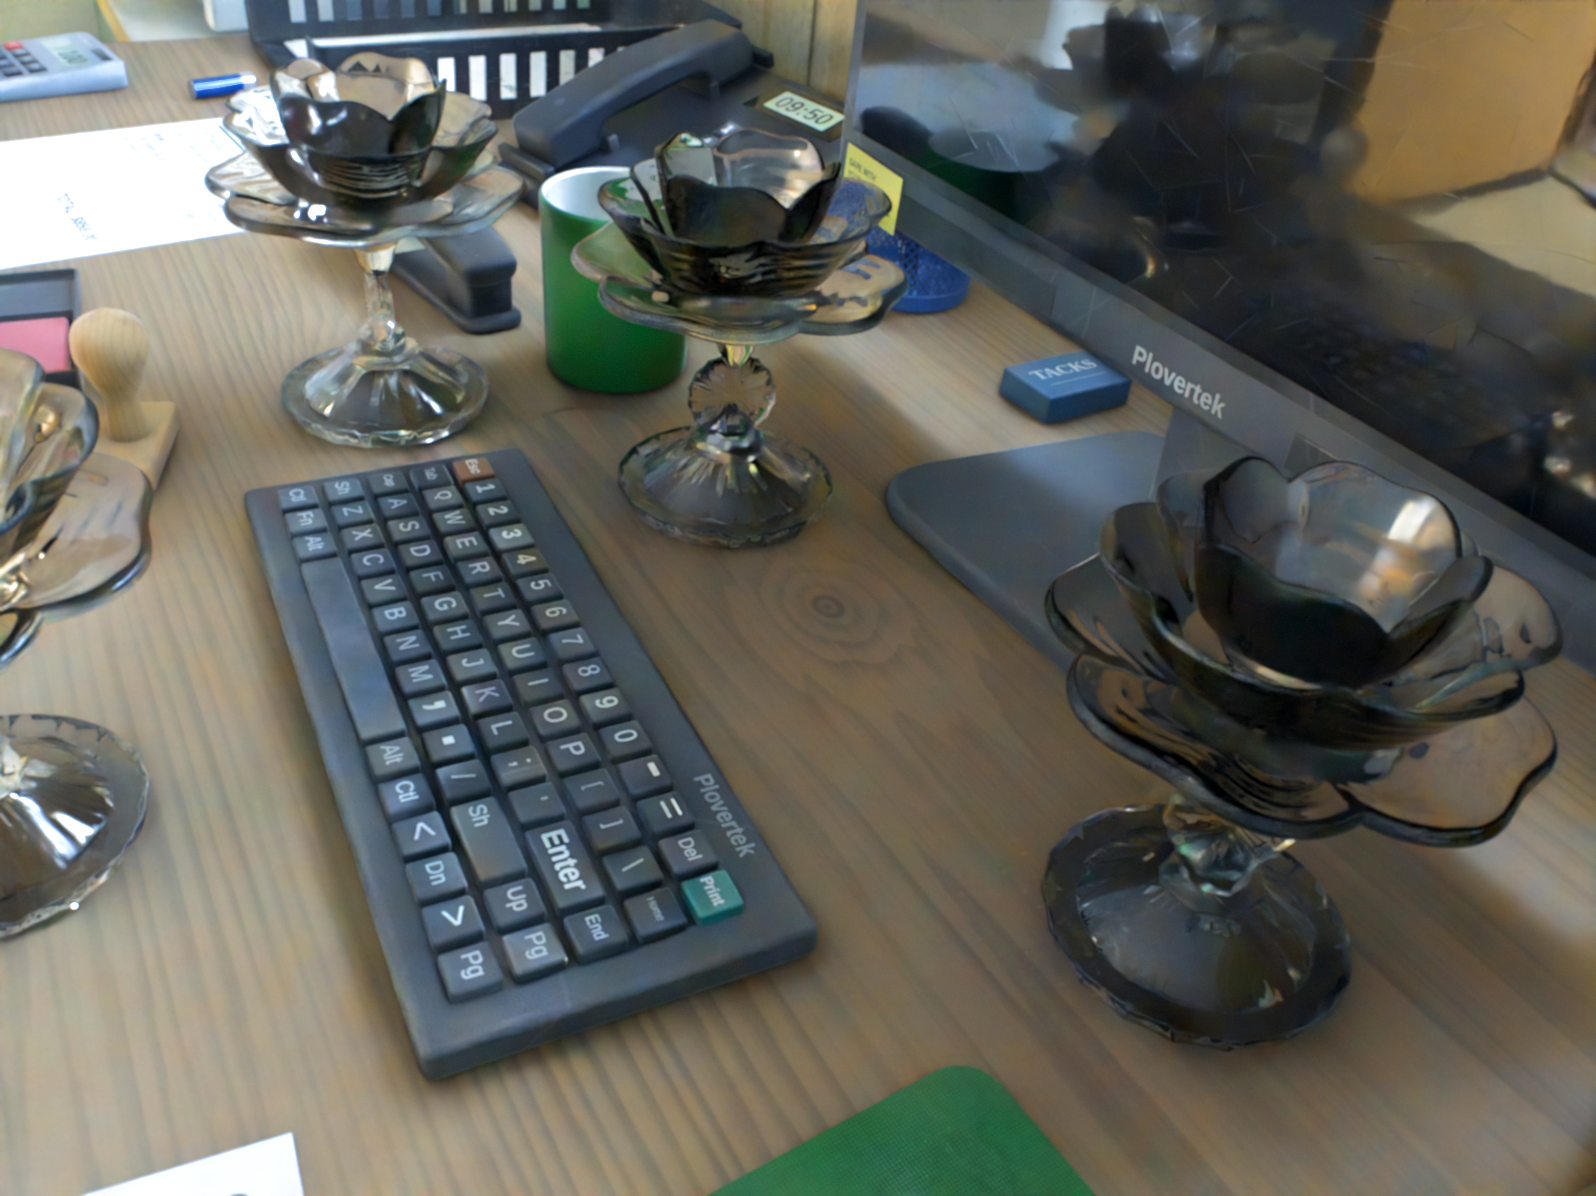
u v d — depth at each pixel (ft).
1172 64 1.719
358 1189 1.176
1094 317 1.961
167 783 1.540
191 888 1.423
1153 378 1.891
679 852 1.435
